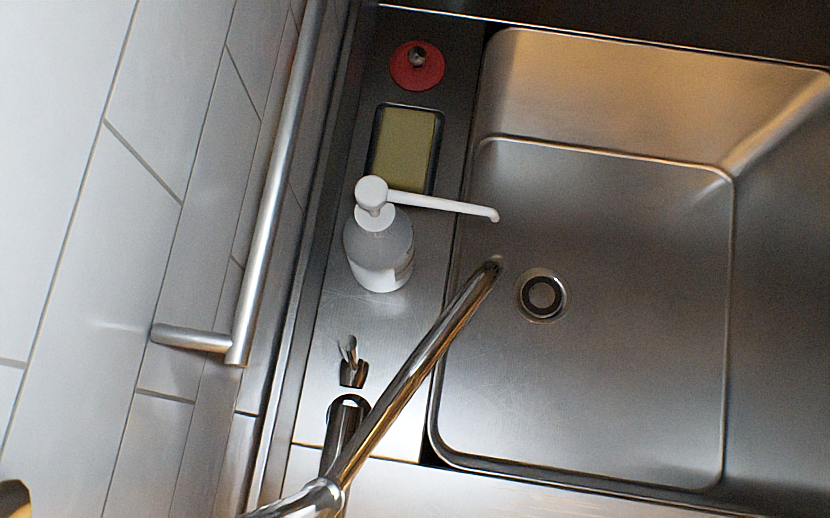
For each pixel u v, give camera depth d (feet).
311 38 1.286
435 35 2.800
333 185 2.459
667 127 3.353
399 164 2.533
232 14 1.315
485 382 3.354
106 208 0.946
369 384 2.438
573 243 3.539
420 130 2.569
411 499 2.340
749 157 3.423
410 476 2.359
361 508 2.331
